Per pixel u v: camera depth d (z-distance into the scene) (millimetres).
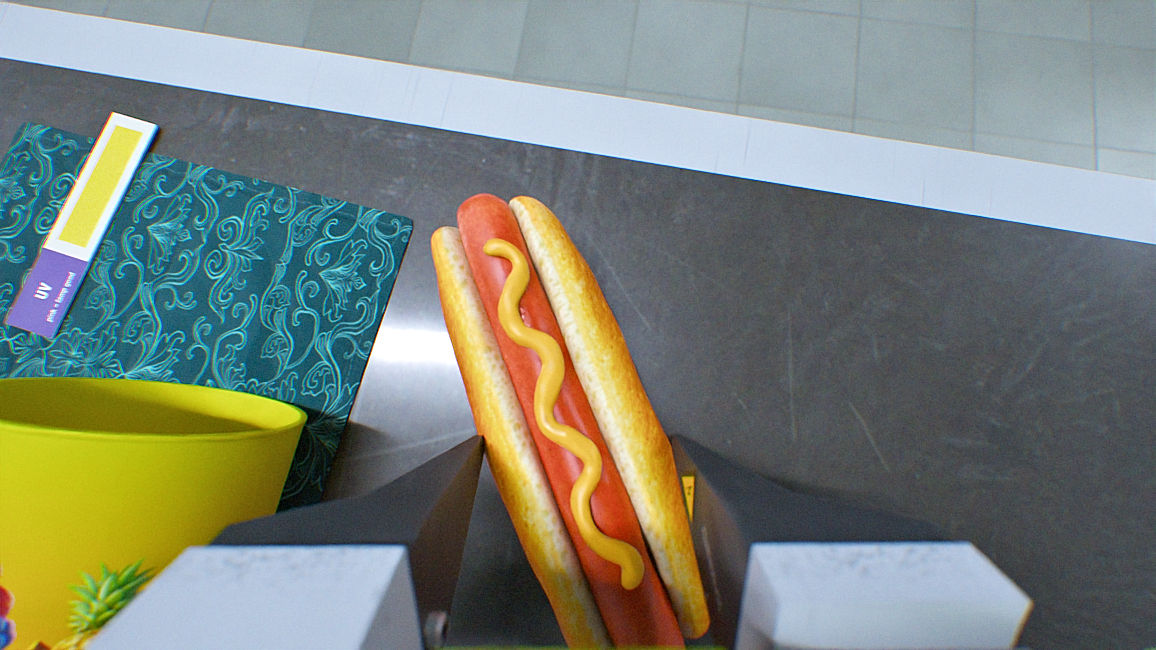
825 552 74
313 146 195
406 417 175
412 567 79
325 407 175
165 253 187
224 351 180
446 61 1203
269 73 205
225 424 172
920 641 68
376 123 196
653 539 125
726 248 182
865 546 75
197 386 170
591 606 124
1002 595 66
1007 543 162
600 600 121
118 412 156
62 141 197
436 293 183
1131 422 167
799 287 179
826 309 177
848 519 84
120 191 191
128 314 184
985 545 162
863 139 192
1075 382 170
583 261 151
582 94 199
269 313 182
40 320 183
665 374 175
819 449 169
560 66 1191
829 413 171
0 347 183
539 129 196
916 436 169
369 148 194
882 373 173
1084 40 1163
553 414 128
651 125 195
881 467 167
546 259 138
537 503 126
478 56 1203
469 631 162
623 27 1206
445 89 201
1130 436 167
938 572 70
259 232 188
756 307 178
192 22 1244
